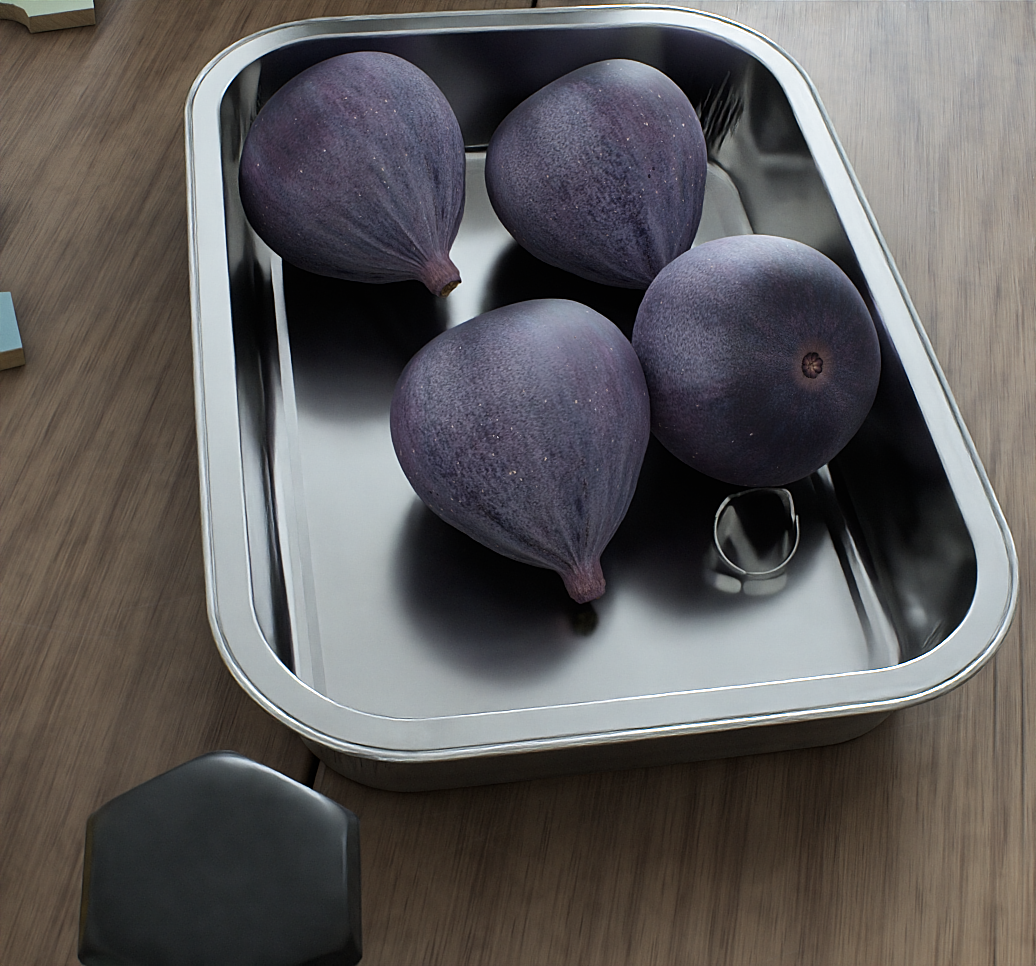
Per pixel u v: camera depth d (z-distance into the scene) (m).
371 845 0.323
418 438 0.341
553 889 0.320
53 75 0.466
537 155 0.389
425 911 0.315
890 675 0.311
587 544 0.349
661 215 0.396
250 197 0.393
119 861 0.198
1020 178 0.470
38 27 0.477
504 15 0.433
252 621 0.308
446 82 0.438
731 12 0.509
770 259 0.352
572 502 0.339
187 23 0.485
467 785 0.329
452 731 0.296
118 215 0.430
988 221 0.456
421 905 0.316
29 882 0.311
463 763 0.318
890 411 0.368
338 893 0.198
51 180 0.437
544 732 0.298
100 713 0.336
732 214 0.447
